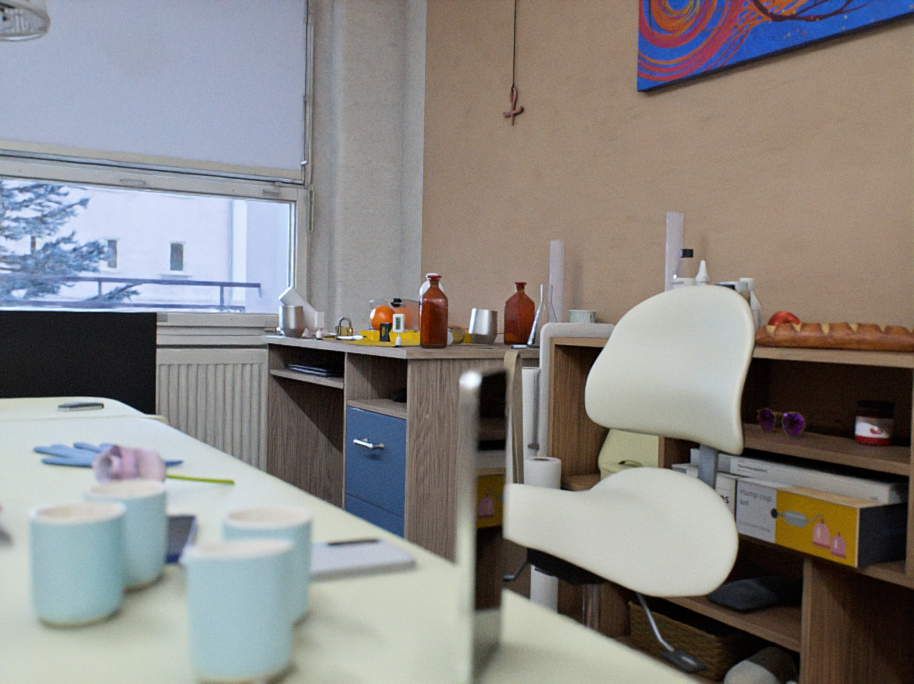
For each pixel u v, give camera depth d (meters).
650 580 1.293
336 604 0.593
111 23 3.130
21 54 2.992
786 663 1.860
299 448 3.257
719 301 1.439
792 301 2.067
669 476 1.472
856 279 1.927
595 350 2.343
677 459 1.966
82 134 3.097
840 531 1.538
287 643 0.465
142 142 3.198
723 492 1.798
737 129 2.206
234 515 0.566
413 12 3.639
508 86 3.056
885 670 1.748
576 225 2.741
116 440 1.296
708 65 2.236
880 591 1.730
